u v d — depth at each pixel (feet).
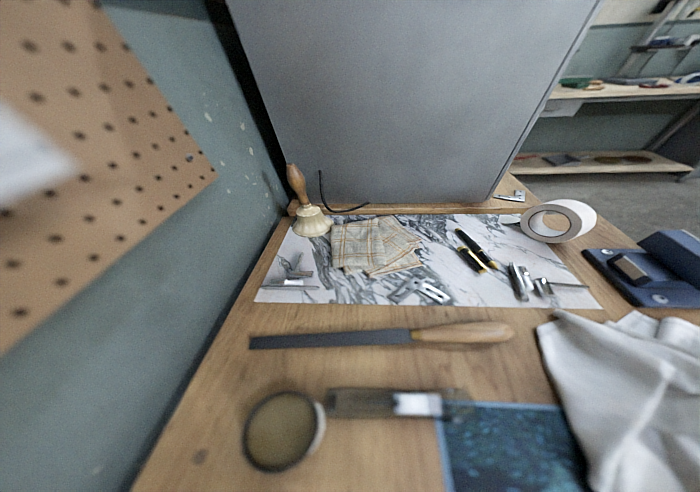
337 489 0.591
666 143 7.111
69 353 0.535
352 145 1.292
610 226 1.356
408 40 0.904
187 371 0.875
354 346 0.874
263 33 0.904
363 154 1.337
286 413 0.662
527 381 0.759
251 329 0.947
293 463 0.577
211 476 0.620
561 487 0.576
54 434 0.511
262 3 0.834
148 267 0.721
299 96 1.090
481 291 1.039
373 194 1.597
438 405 0.703
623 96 4.824
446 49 0.922
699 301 0.918
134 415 0.682
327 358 0.844
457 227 1.409
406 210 1.621
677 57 5.463
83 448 0.562
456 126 1.179
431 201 1.631
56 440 0.514
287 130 1.233
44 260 0.444
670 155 7.013
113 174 0.560
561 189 6.573
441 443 0.649
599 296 0.995
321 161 1.389
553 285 1.015
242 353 0.872
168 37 0.785
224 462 0.640
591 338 0.792
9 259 0.401
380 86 1.041
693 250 0.884
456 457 0.626
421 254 1.240
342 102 1.104
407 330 0.876
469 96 1.060
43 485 0.495
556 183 6.857
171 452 0.661
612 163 6.676
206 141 0.965
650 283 0.939
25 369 0.468
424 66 0.972
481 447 0.639
